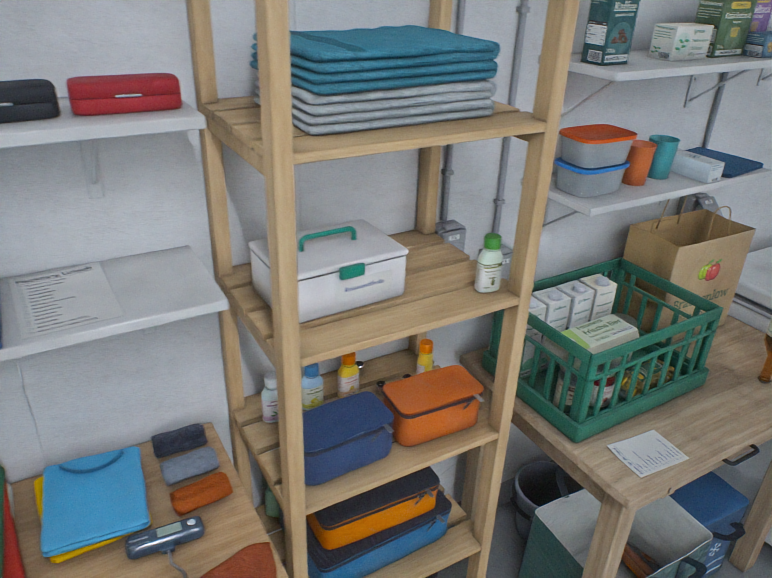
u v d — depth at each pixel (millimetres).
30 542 1157
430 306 1200
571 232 1834
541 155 1107
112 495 1207
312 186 1350
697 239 1989
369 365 1610
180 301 1066
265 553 1134
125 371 1317
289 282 956
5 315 1009
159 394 1381
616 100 1696
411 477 1512
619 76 1321
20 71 1003
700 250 1725
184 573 1092
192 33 1072
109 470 1264
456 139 1000
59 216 1124
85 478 1243
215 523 1209
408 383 1391
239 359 1385
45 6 983
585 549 2112
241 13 1131
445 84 1034
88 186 1123
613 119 1721
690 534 1849
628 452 1446
